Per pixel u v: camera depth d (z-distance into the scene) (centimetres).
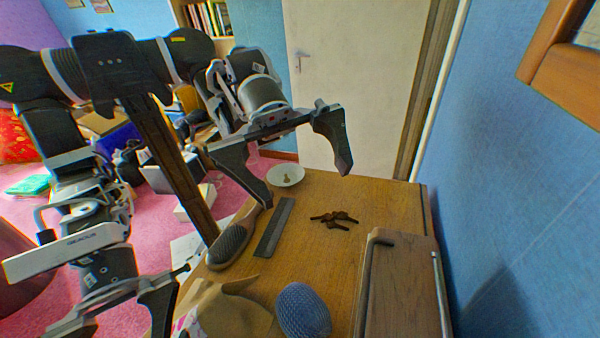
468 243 34.5
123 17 248.5
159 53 46.9
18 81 38.6
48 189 208.2
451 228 42.3
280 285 39.0
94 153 45.1
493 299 26.2
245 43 170.5
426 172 69.1
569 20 19.0
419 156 77.1
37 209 24.0
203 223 76.3
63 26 283.1
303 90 162.3
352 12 126.3
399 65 135.6
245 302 33.6
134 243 155.9
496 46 35.1
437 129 63.6
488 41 38.3
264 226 50.0
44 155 41.2
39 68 39.9
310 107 168.9
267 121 26.0
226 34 204.2
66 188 35.0
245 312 32.6
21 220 182.9
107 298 26.6
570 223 17.8
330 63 146.0
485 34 40.0
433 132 67.9
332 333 32.8
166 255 146.2
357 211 51.7
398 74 138.7
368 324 20.2
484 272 28.9
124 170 196.0
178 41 48.9
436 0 116.7
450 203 44.7
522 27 28.7
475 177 35.5
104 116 46.6
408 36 125.7
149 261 143.5
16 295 120.8
